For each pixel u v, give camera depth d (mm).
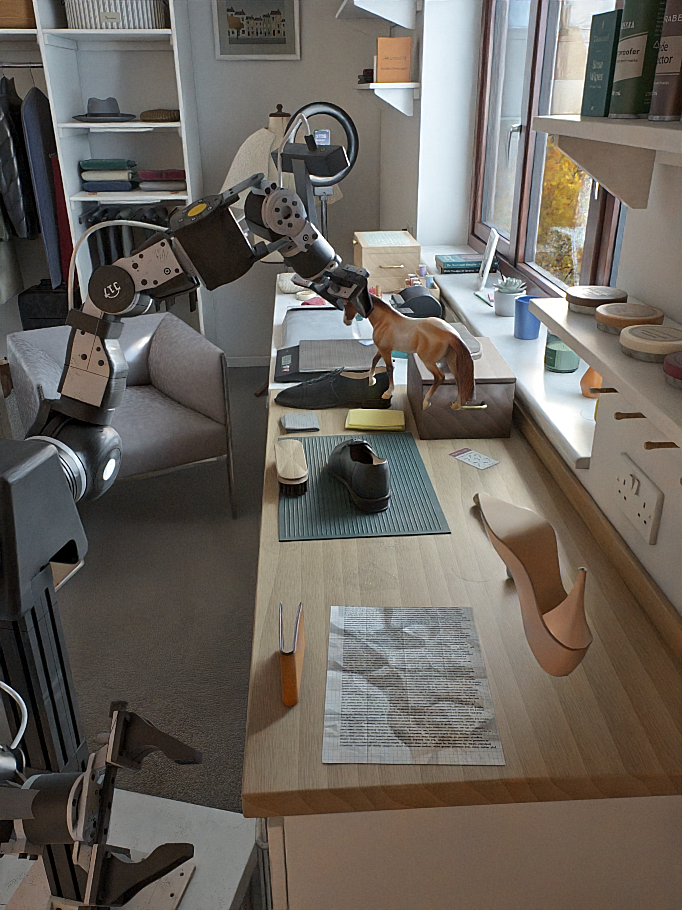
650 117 837
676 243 1034
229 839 1285
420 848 901
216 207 917
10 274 4410
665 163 1013
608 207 1812
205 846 1274
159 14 3795
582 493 1372
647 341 877
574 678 1007
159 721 2171
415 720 941
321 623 1115
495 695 979
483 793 865
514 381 1642
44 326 4549
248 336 4915
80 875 1078
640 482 1145
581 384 1623
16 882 1222
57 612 950
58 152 3850
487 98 2926
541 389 1676
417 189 3183
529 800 874
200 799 1931
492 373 1663
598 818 896
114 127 3854
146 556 2945
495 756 889
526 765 878
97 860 624
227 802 1922
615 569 1234
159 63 4227
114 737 674
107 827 661
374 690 988
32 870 1101
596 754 892
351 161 3473
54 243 4118
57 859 1075
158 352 3164
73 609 2648
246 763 885
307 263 990
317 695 982
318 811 862
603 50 955
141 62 4220
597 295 1072
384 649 1061
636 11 858
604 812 892
